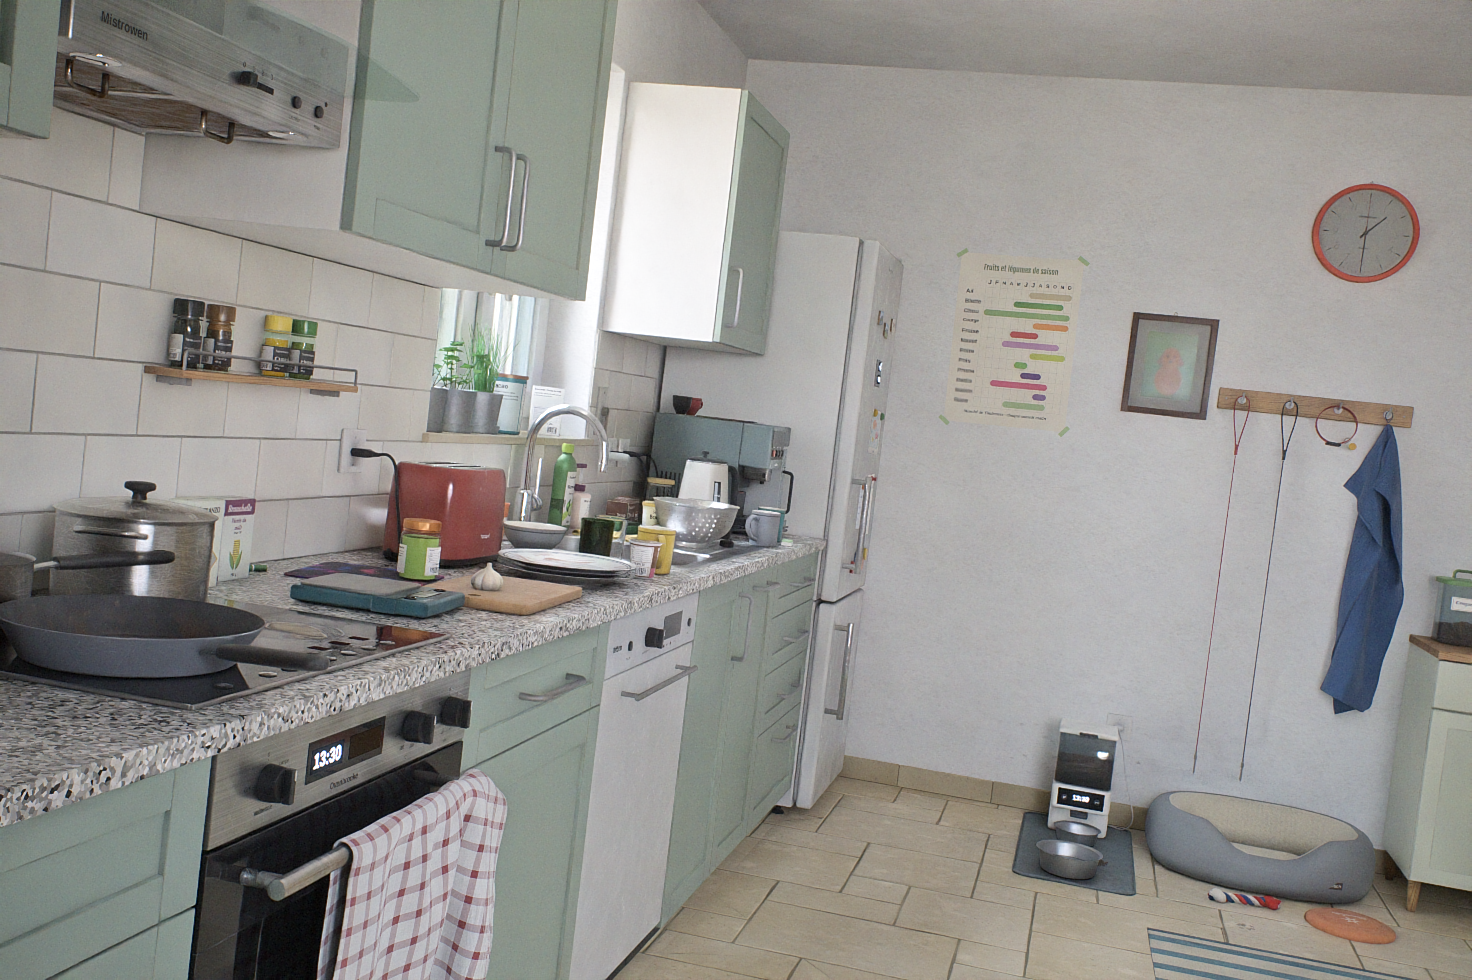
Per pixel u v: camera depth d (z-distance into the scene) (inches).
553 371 161.94
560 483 146.67
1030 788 199.47
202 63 67.36
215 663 62.87
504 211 100.21
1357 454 188.91
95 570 73.84
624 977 125.63
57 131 77.13
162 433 88.64
